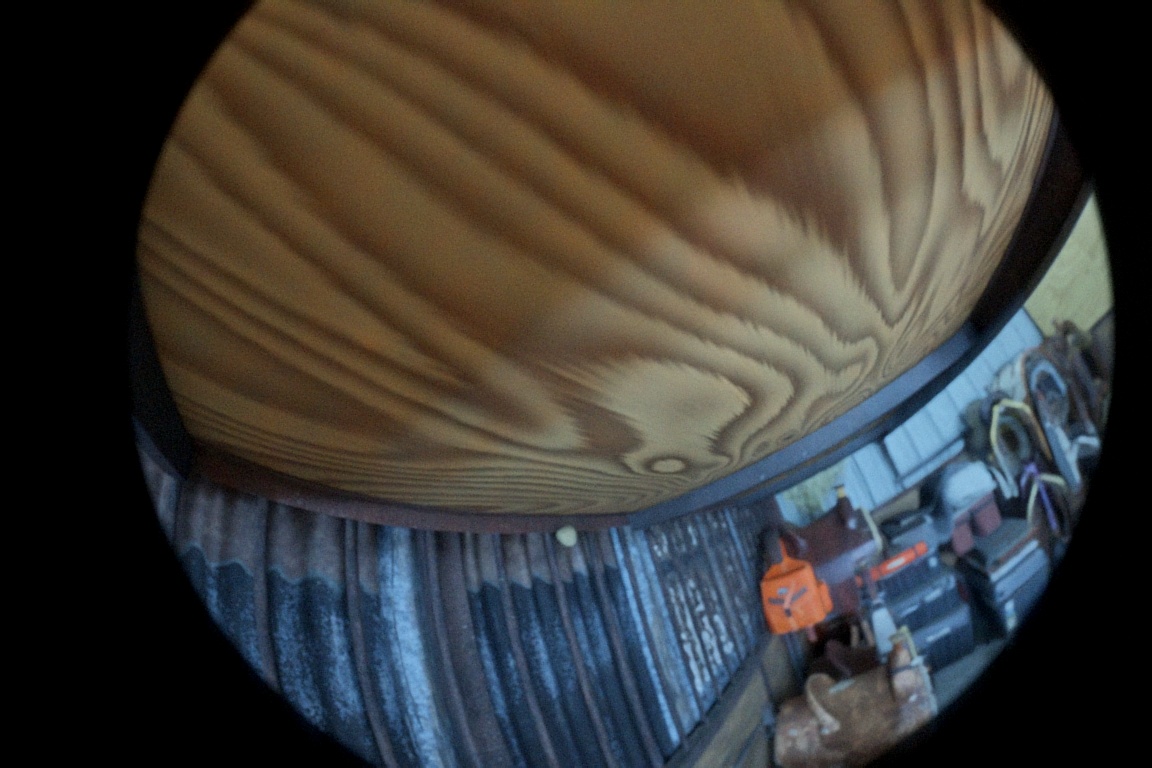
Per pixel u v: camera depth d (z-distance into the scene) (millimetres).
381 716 163
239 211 75
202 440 175
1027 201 213
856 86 108
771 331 276
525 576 633
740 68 102
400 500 430
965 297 413
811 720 546
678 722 506
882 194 172
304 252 109
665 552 1161
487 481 412
